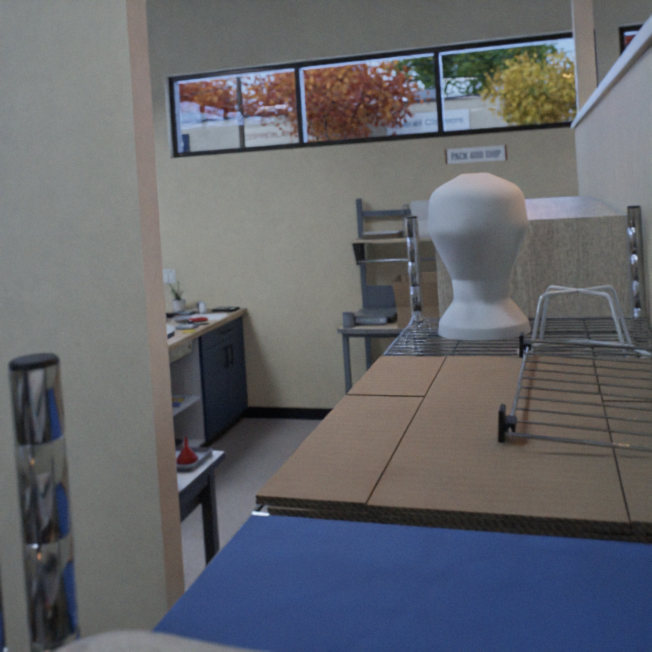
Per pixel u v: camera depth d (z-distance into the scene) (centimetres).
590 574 48.2
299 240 595.8
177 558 238.2
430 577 49.1
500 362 102.6
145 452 230.5
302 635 43.6
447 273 169.9
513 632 42.6
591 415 75.1
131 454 231.9
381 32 571.8
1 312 243.7
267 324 605.8
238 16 603.8
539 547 52.1
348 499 61.4
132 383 231.0
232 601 47.6
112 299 231.9
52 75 235.2
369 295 573.7
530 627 43.0
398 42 568.5
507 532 57.3
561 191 539.3
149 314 230.4
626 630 42.1
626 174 163.6
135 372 230.5
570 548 51.7
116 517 234.2
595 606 44.7
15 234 241.1
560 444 70.7
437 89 568.4
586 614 43.9
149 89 238.2
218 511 438.1
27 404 36.6
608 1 526.2
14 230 241.2
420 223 535.9
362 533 55.8
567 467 65.2
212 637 43.9
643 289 139.3
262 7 597.9
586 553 50.9
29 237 239.6
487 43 557.0
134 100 228.8
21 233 240.4
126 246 229.9
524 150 545.5
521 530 57.1
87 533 237.4
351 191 582.6
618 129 174.1
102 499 235.4
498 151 550.5
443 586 47.9
